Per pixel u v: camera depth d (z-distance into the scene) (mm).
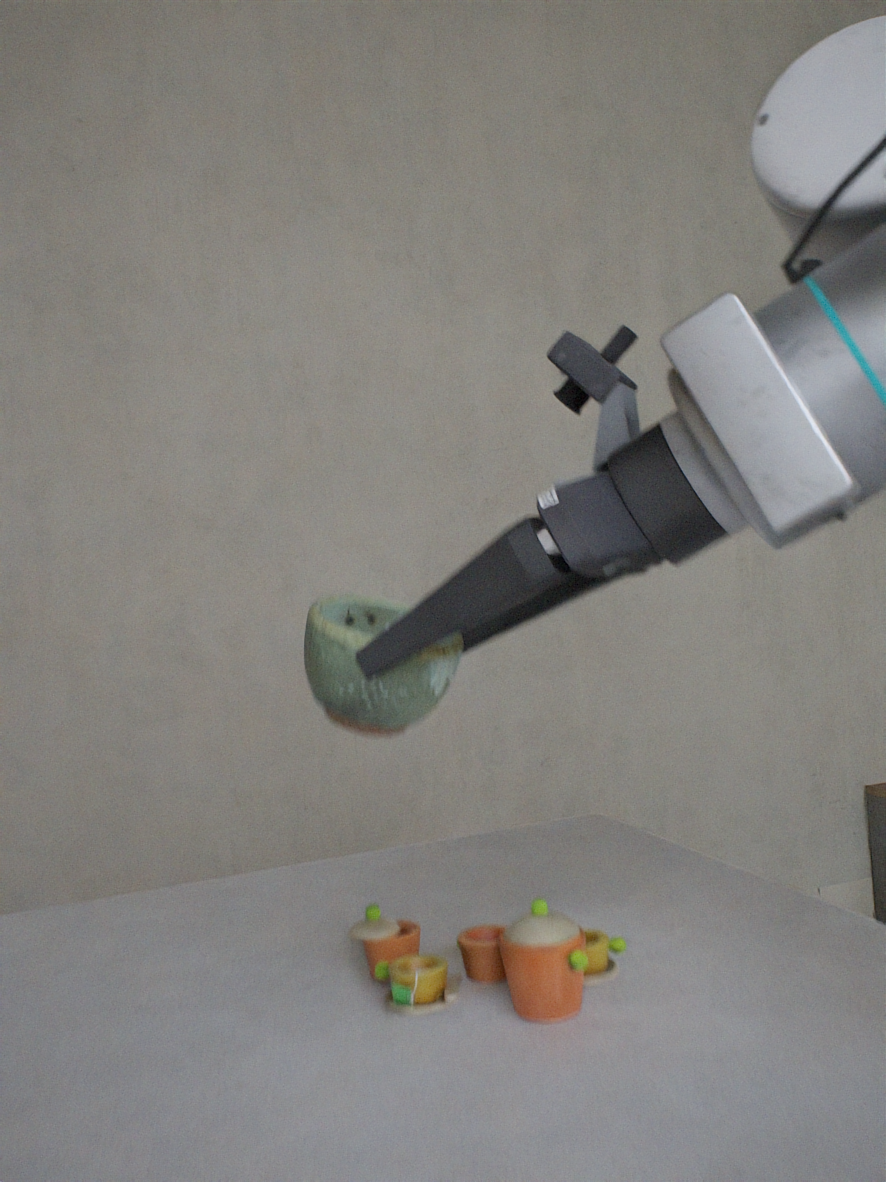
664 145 2846
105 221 2443
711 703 2893
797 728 2970
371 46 2618
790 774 2965
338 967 1130
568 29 2766
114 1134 823
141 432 2467
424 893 1358
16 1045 1005
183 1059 943
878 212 485
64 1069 945
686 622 2871
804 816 2978
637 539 506
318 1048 941
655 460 509
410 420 2650
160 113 2476
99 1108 867
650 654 2841
